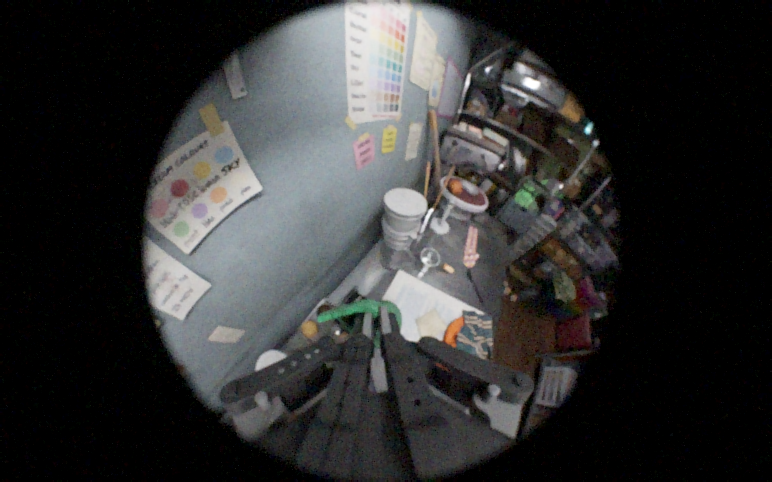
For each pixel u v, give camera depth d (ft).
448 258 2.206
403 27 0.462
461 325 1.499
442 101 1.985
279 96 0.437
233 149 0.416
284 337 1.692
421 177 3.548
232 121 0.329
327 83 0.581
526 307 4.153
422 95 1.438
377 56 0.620
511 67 1.239
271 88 0.371
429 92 1.485
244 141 0.446
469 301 1.768
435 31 0.623
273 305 1.252
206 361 0.498
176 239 0.287
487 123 3.488
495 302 1.740
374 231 2.760
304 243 1.317
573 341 2.078
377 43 0.515
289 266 1.264
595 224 2.019
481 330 1.482
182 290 0.347
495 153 2.305
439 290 1.872
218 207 0.477
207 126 0.237
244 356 0.992
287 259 1.200
